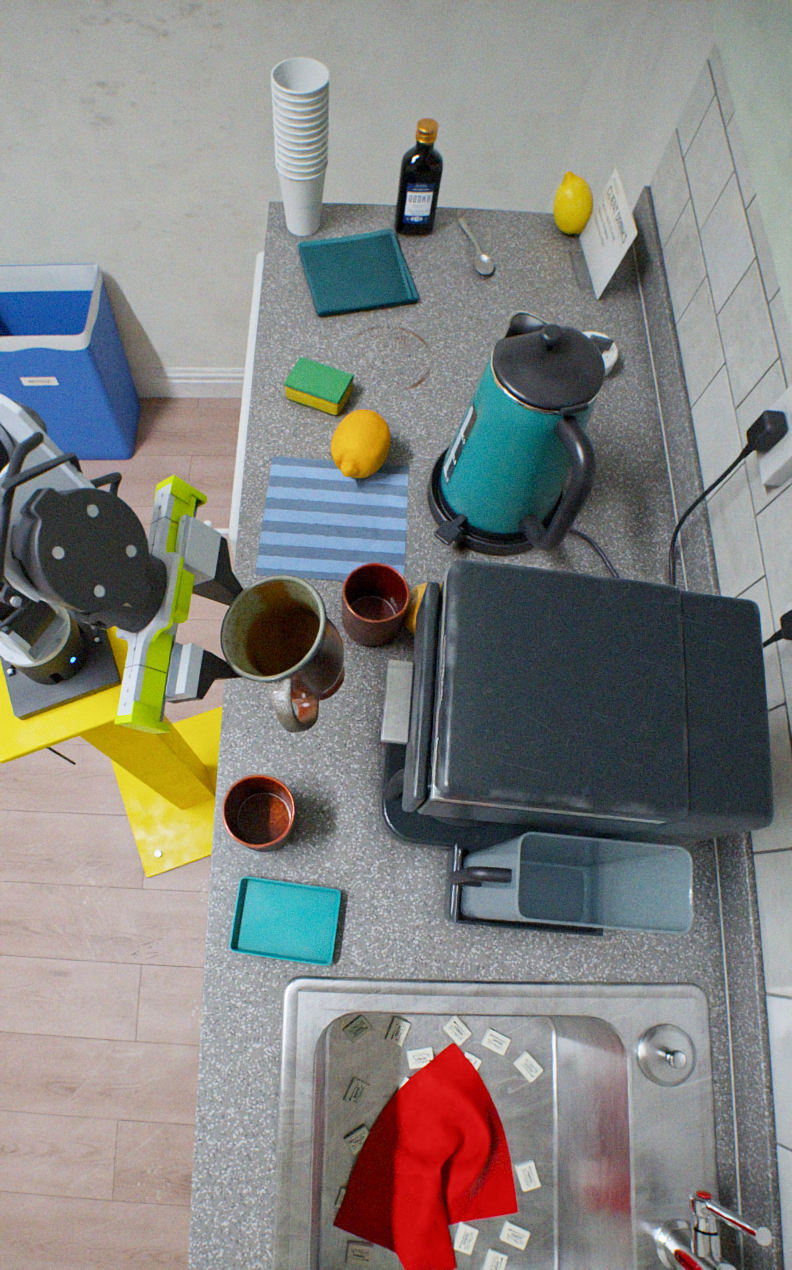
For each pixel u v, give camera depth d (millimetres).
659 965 661
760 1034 598
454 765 386
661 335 819
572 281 878
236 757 711
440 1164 741
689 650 408
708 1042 639
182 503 427
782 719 598
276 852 688
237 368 1813
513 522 720
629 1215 608
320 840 691
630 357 846
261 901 673
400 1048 810
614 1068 663
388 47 1061
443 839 651
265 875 682
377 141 1215
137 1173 1421
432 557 769
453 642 405
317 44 1060
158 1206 1405
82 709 752
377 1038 812
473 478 684
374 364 839
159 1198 1409
